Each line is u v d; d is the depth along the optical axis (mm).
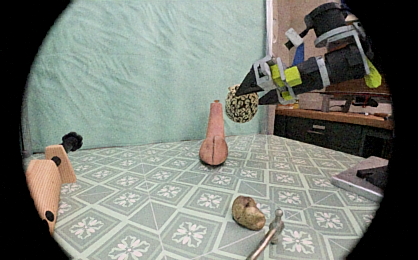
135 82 503
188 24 550
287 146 540
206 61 593
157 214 205
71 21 394
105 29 449
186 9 536
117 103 498
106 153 443
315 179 301
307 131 1121
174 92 560
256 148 515
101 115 489
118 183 281
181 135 603
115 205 218
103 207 211
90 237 156
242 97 331
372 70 215
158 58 529
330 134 1004
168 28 519
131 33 474
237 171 342
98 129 490
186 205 227
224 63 639
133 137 527
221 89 652
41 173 179
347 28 214
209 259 142
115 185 273
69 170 263
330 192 251
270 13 655
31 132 403
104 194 243
